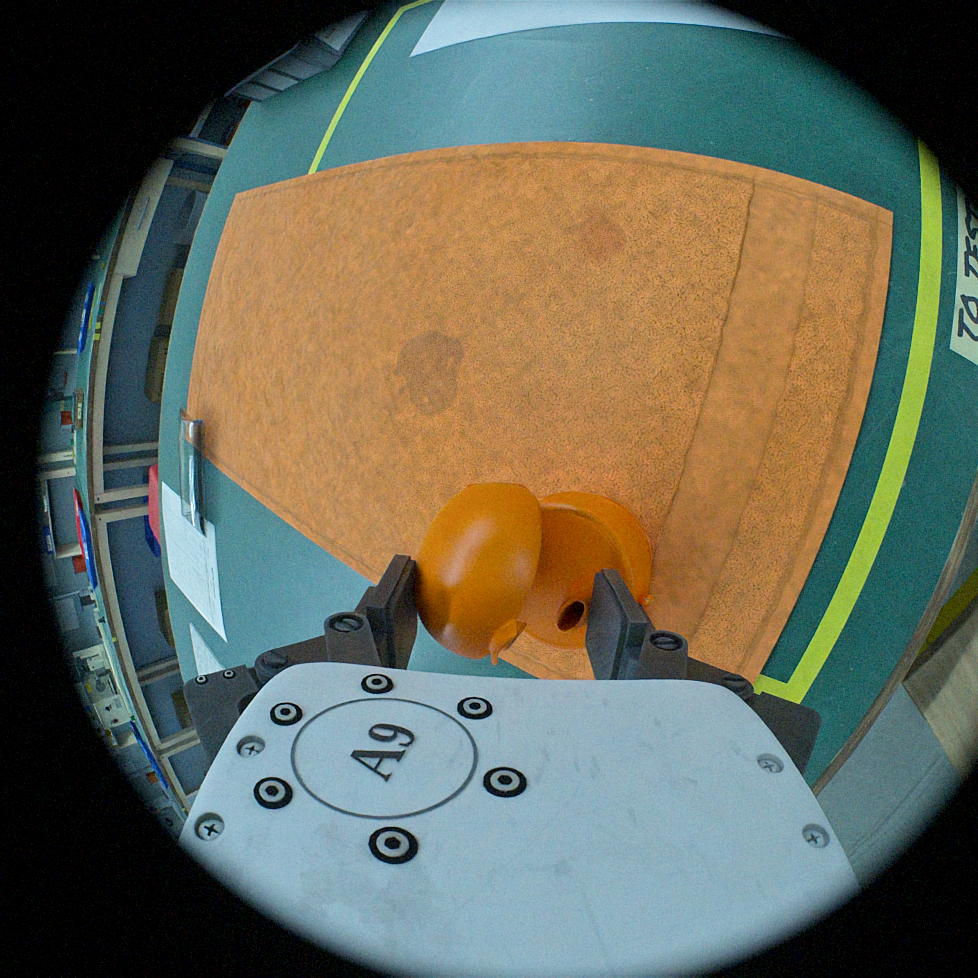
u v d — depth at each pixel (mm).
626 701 77
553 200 201
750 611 187
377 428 263
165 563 508
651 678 97
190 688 73
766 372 173
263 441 322
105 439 1493
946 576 145
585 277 200
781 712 93
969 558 651
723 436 184
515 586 129
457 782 52
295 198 288
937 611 147
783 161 152
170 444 443
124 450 1593
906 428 149
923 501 149
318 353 282
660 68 164
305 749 52
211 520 394
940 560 146
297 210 287
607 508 180
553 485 220
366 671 78
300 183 285
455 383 236
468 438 237
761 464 179
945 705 236
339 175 263
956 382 134
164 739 1542
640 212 184
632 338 195
